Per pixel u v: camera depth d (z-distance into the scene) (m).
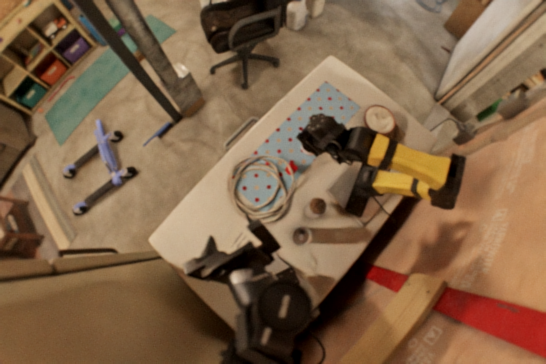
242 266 0.288
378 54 2.060
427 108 1.914
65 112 1.908
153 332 0.565
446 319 0.365
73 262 0.516
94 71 2.032
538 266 0.245
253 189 0.847
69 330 0.347
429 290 0.440
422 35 2.163
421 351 0.338
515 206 0.376
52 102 1.953
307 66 2.003
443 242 0.574
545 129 0.397
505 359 0.200
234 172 0.862
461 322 0.330
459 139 0.848
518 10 0.917
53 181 1.722
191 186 1.723
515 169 0.438
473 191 0.572
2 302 0.260
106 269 0.624
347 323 0.691
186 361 0.558
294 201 0.837
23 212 1.630
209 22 1.464
